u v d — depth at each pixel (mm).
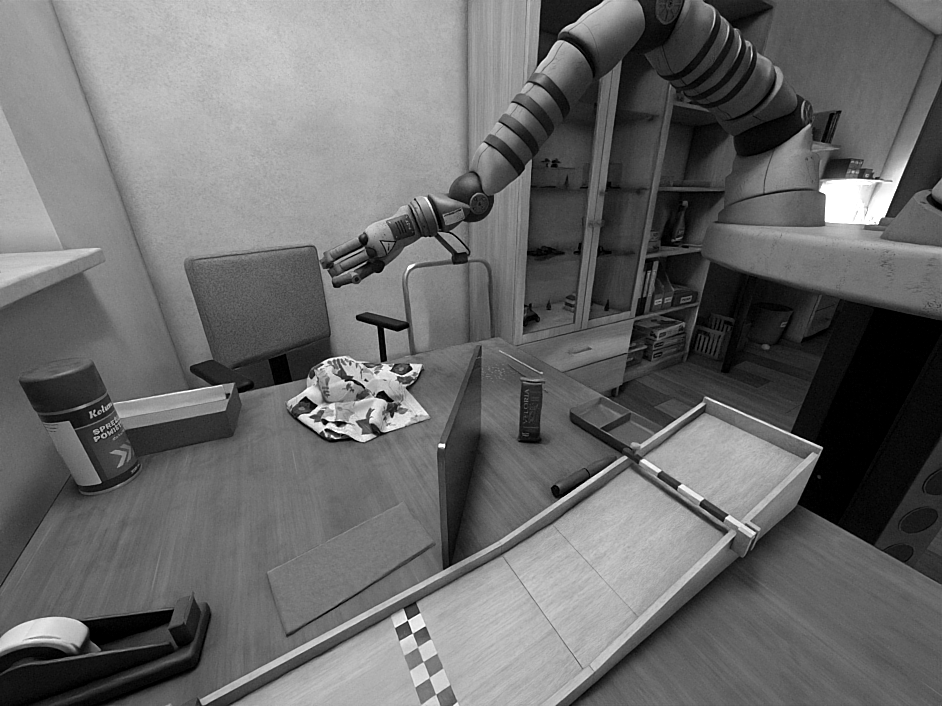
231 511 459
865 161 3715
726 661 311
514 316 1536
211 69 1120
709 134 2174
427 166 1544
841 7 2624
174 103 1105
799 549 409
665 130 1596
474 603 348
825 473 801
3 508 444
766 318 2839
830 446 790
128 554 404
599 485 453
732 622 339
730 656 314
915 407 639
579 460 547
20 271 518
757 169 709
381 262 577
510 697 283
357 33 1270
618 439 559
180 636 302
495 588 361
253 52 1154
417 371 798
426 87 1438
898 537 702
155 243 1192
